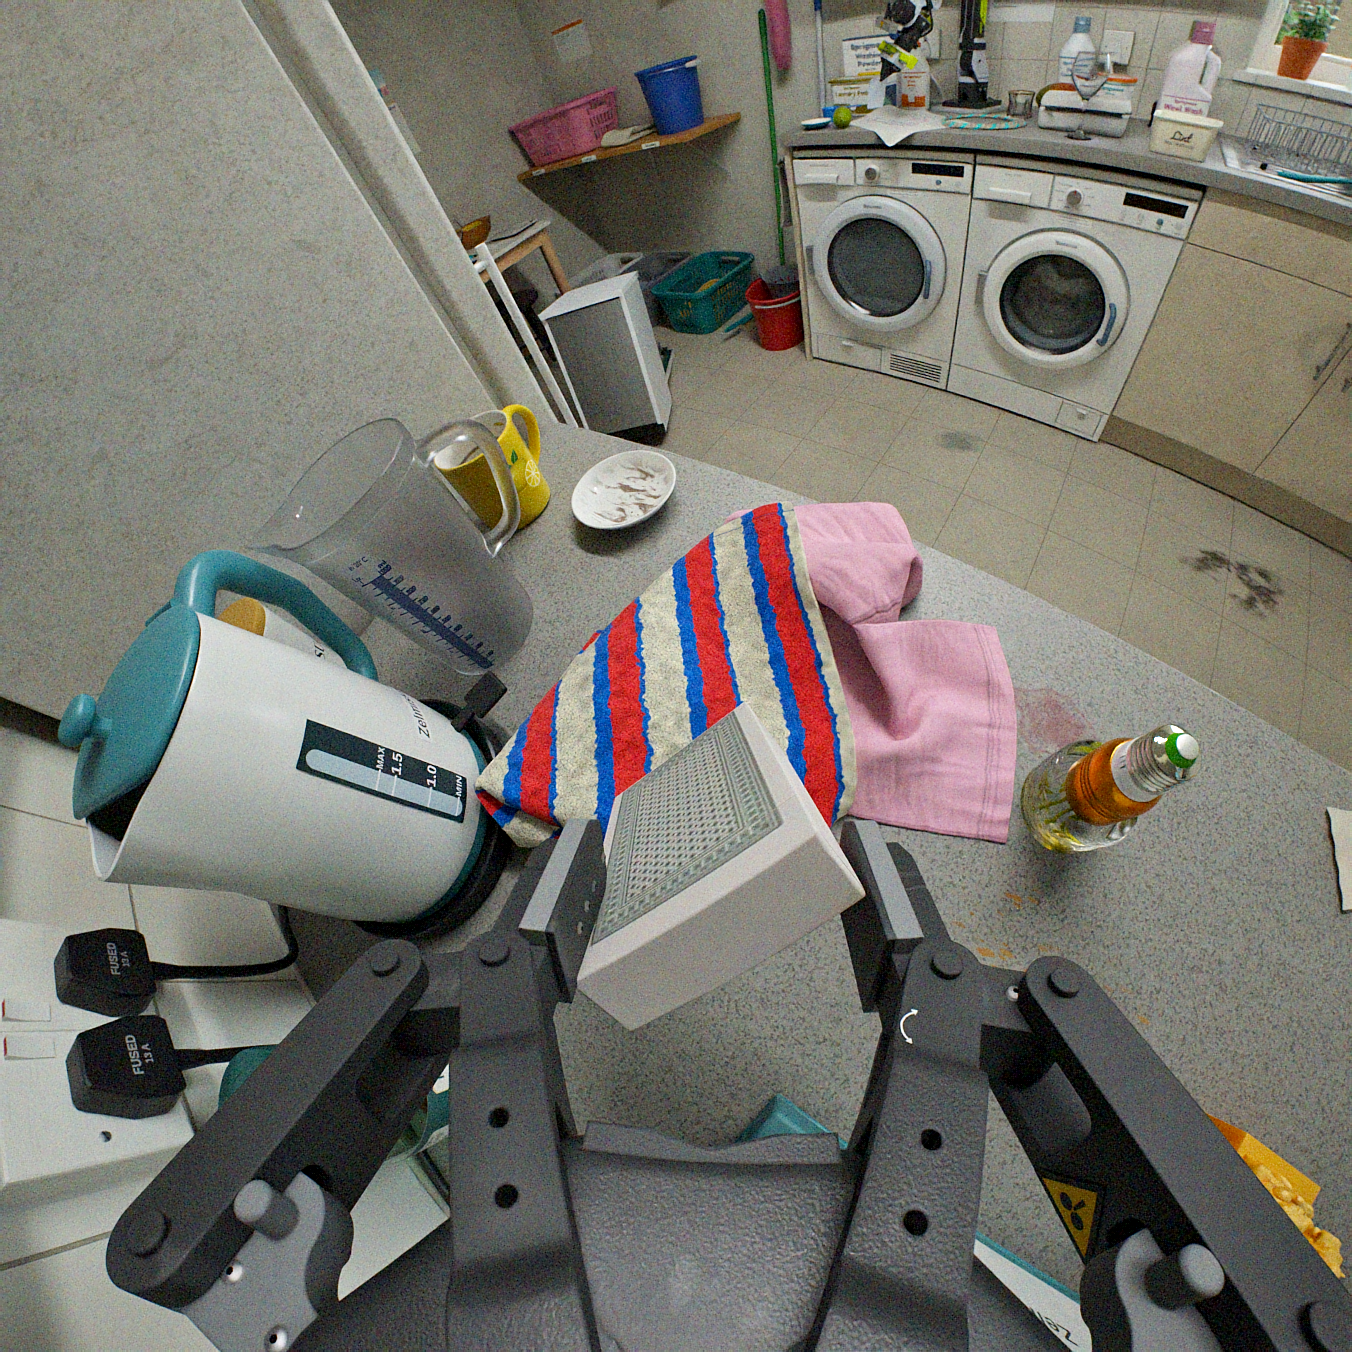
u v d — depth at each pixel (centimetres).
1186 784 21.7
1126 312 94.0
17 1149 8.1
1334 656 80.3
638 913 9.8
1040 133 75.1
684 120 139.8
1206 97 52.6
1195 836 20.4
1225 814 20.1
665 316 235.7
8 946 13.5
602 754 29.9
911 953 6.7
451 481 41.0
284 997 29.5
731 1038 24.1
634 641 33.5
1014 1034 5.5
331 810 21.2
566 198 218.4
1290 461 83.7
